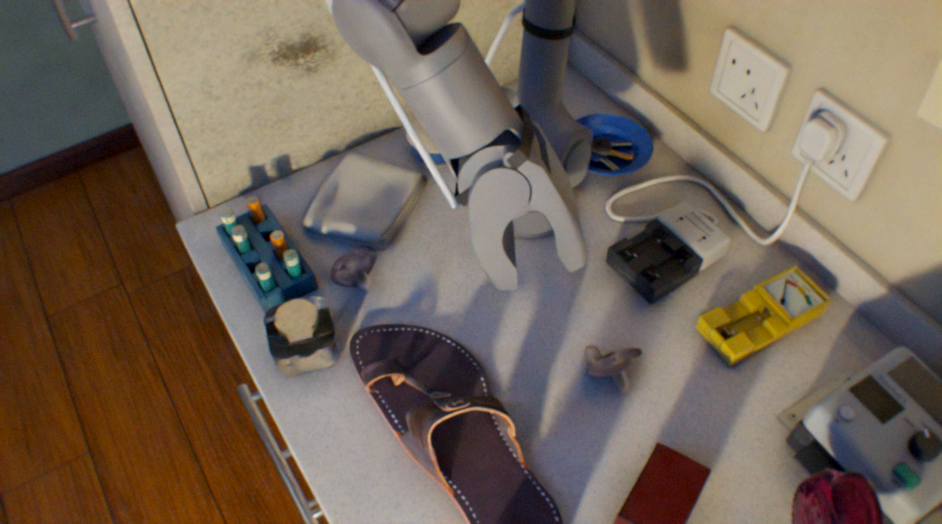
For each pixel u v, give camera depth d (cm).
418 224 86.3
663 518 59.2
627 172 87.8
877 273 74.1
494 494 64.7
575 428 70.0
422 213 87.3
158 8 69.3
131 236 202.0
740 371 73.3
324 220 84.2
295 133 88.4
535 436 69.6
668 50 87.4
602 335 76.3
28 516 153.2
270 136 86.7
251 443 163.3
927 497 57.5
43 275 194.2
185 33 72.5
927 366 72.1
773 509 64.5
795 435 66.1
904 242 69.9
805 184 77.9
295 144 89.6
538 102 74.1
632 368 73.8
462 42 52.4
